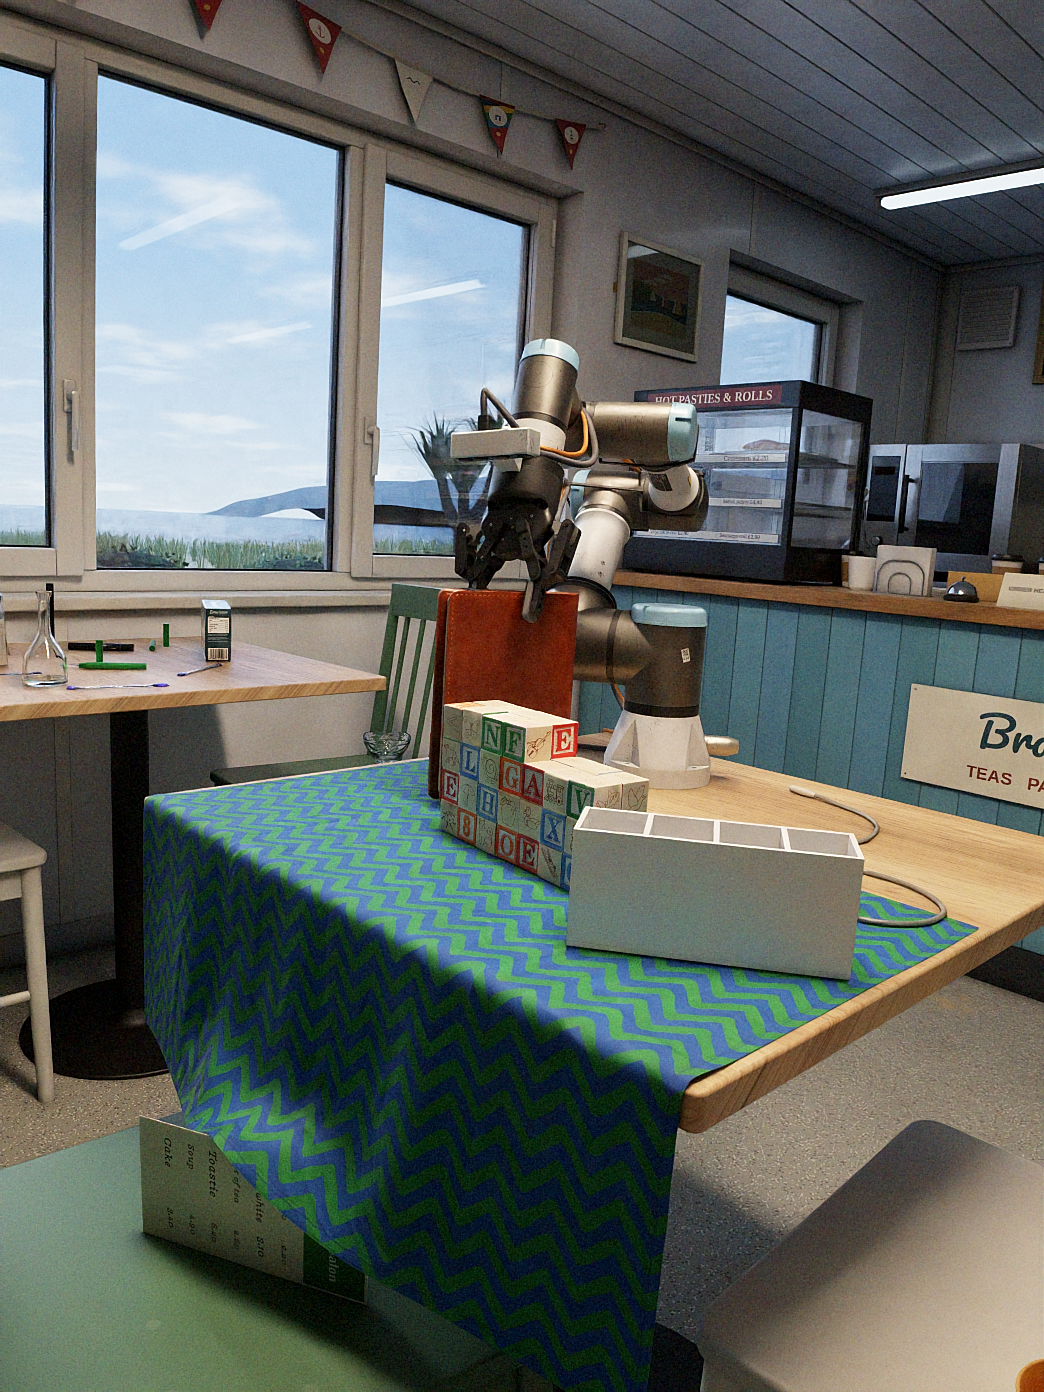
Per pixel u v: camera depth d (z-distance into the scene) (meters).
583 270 3.119
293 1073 0.801
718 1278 1.425
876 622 2.618
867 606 2.596
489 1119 0.647
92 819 2.351
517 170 2.915
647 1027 0.600
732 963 0.691
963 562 4.101
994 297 4.459
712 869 0.683
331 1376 0.678
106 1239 0.795
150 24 2.141
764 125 3.187
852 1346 0.727
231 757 2.573
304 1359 0.691
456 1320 0.658
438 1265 0.670
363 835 0.941
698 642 1.180
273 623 2.593
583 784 0.802
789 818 1.081
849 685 2.688
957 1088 1.970
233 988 0.876
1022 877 0.921
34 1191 0.846
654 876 0.692
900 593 2.694
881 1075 2.010
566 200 3.125
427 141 2.723
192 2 2.192
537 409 1.059
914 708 2.548
